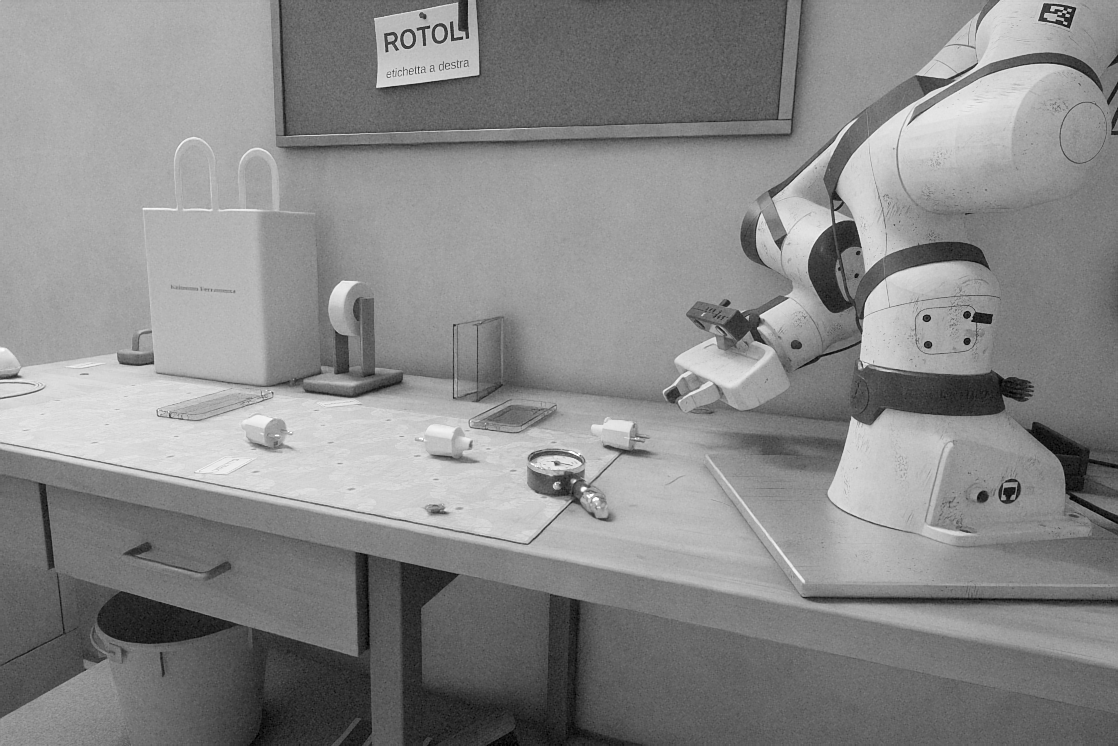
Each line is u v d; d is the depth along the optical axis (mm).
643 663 1266
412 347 1334
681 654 1236
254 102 1374
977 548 594
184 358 1262
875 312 646
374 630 724
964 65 781
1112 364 942
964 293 598
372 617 722
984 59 580
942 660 491
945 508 617
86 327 1648
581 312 1201
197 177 1455
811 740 1176
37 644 1516
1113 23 582
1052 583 534
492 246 1241
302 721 1321
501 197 1220
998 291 615
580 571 582
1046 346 966
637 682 1276
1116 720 1008
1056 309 955
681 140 1097
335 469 787
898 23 968
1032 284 961
